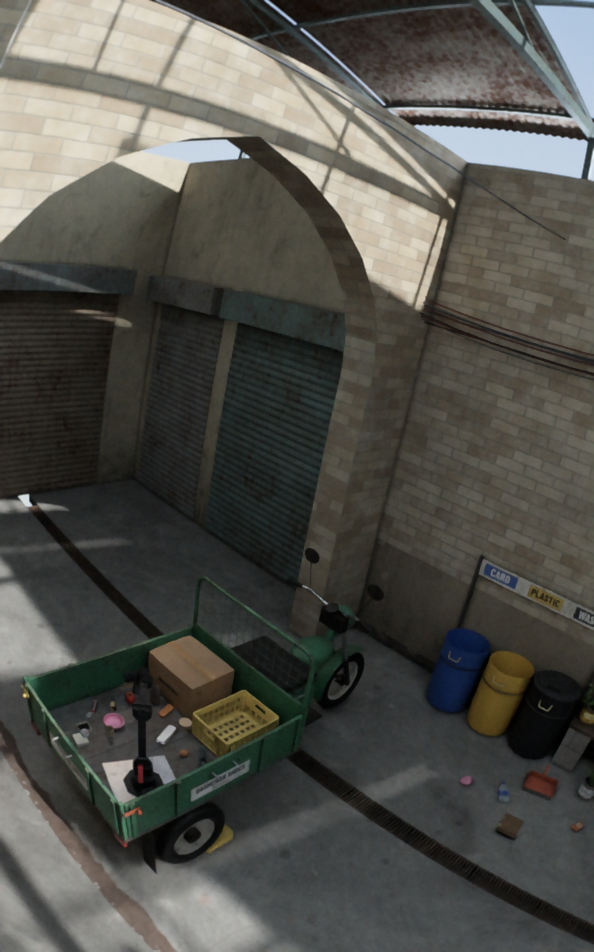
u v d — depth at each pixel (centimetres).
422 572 504.0
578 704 425.2
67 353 612.5
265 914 243.9
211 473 656.1
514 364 431.1
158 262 664.7
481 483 460.9
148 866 251.7
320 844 303.7
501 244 421.4
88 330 623.6
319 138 302.0
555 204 389.6
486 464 456.2
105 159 210.1
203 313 635.2
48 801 266.7
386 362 442.8
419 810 348.0
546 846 327.3
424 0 273.1
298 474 573.2
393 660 517.1
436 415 477.0
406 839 320.8
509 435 441.6
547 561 435.1
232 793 326.4
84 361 635.4
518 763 410.4
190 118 233.1
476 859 311.2
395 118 341.4
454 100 405.6
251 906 246.8
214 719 315.0
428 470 488.1
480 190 423.3
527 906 275.0
